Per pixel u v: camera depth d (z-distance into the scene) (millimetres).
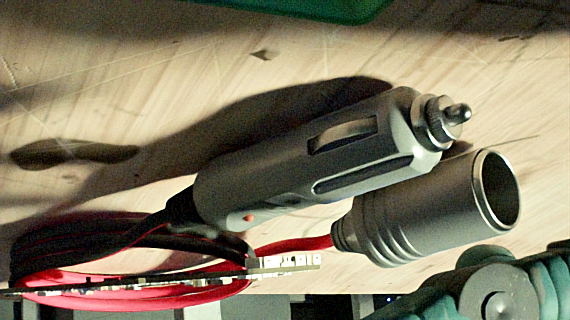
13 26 199
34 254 310
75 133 252
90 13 198
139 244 302
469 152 276
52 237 308
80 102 235
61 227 306
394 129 226
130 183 288
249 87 236
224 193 258
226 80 231
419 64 231
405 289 438
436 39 220
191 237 310
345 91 242
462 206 268
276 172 247
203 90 235
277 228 339
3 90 225
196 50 216
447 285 176
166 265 370
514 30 219
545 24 217
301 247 316
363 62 228
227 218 261
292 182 245
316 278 406
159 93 234
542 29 219
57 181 282
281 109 249
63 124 246
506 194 283
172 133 257
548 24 217
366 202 288
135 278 304
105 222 303
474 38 221
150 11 199
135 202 303
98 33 205
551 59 234
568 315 180
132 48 213
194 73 226
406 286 433
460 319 169
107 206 305
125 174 281
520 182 316
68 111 239
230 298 2780
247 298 2796
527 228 366
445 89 246
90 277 353
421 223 276
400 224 280
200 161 277
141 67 221
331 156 237
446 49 225
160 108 242
